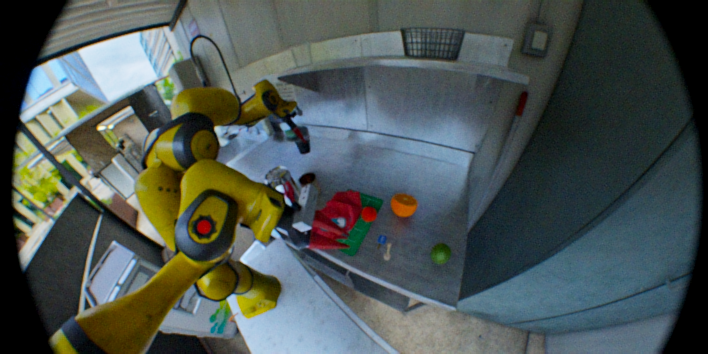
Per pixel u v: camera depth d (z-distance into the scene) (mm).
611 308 232
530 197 463
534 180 457
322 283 1134
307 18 605
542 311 473
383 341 824
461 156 753
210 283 281
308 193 299
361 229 589
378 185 746
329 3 523
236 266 381
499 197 738
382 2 458
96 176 1838
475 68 306
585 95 225
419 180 743
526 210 471
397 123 822
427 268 465
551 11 224
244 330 474
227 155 1419
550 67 332
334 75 782
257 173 921
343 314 525
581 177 243
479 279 664
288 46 755
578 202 242
